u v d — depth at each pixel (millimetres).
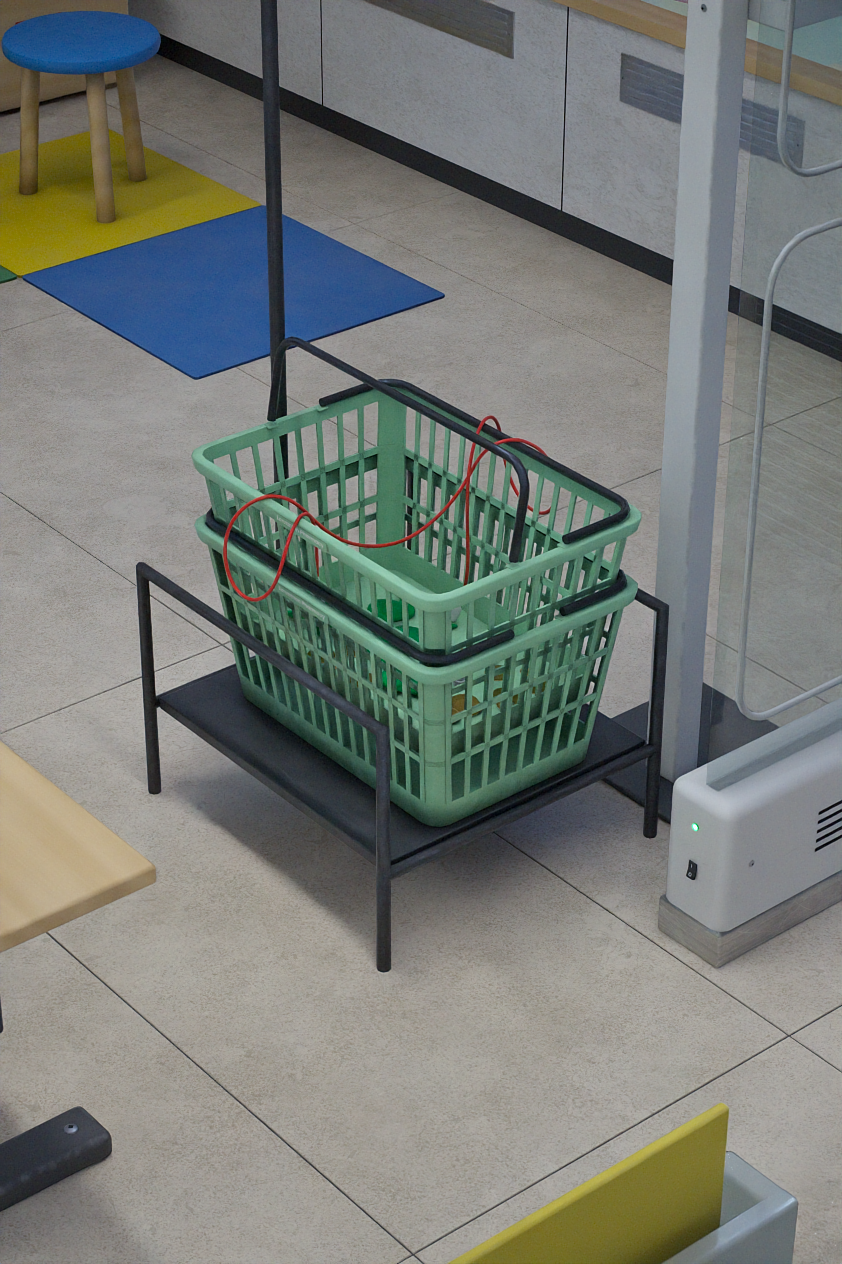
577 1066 2710
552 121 4438
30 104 4620
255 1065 2710
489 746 2815
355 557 2715
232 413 3989
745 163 4113
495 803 2884
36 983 2823
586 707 3049
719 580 3562
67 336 4223
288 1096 2669
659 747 2992
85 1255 2477
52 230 4570
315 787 2909
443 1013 2782
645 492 3776
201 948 2875
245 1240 2495
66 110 5107
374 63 4767
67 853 2307
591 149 4384
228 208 4659
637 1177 380
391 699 2778
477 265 4470
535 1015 2779
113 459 3859
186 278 4395
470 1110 2652
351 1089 2678
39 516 3710
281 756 2961
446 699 2722
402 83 4722
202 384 4074
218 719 3026
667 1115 2646
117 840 2324
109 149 4554
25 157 4672
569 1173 2574
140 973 2838
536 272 4446
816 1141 2614
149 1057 2720
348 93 4858
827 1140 2615
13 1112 2647
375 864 2806
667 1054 2726
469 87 4579
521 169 4542
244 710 3042
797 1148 2605
